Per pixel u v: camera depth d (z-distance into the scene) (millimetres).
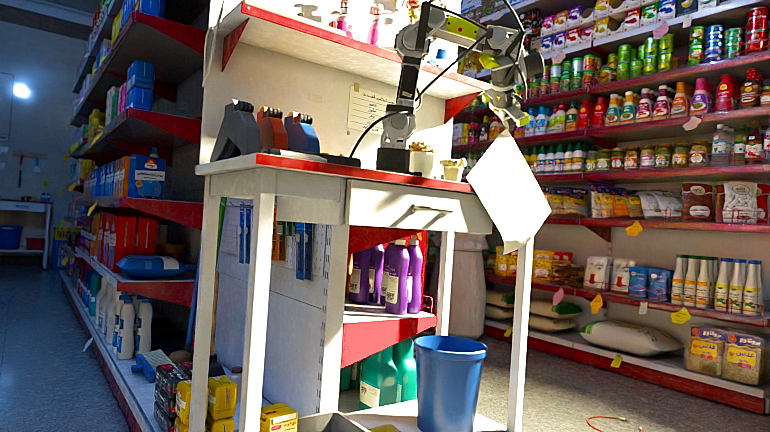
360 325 1535
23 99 5999
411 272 1737
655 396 2522
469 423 1345
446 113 1675
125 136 2616
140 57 2537
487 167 1258
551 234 3712
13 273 5332
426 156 1317
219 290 2217
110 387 2147
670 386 2665
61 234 5850
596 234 3422
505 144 1312
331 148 1425
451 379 1312
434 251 4287
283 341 1665
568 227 3600
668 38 2785
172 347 2331
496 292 3772
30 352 2571
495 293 3747
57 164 6226
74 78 6302
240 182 1012
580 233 3520
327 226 1465
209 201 1172
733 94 2565
